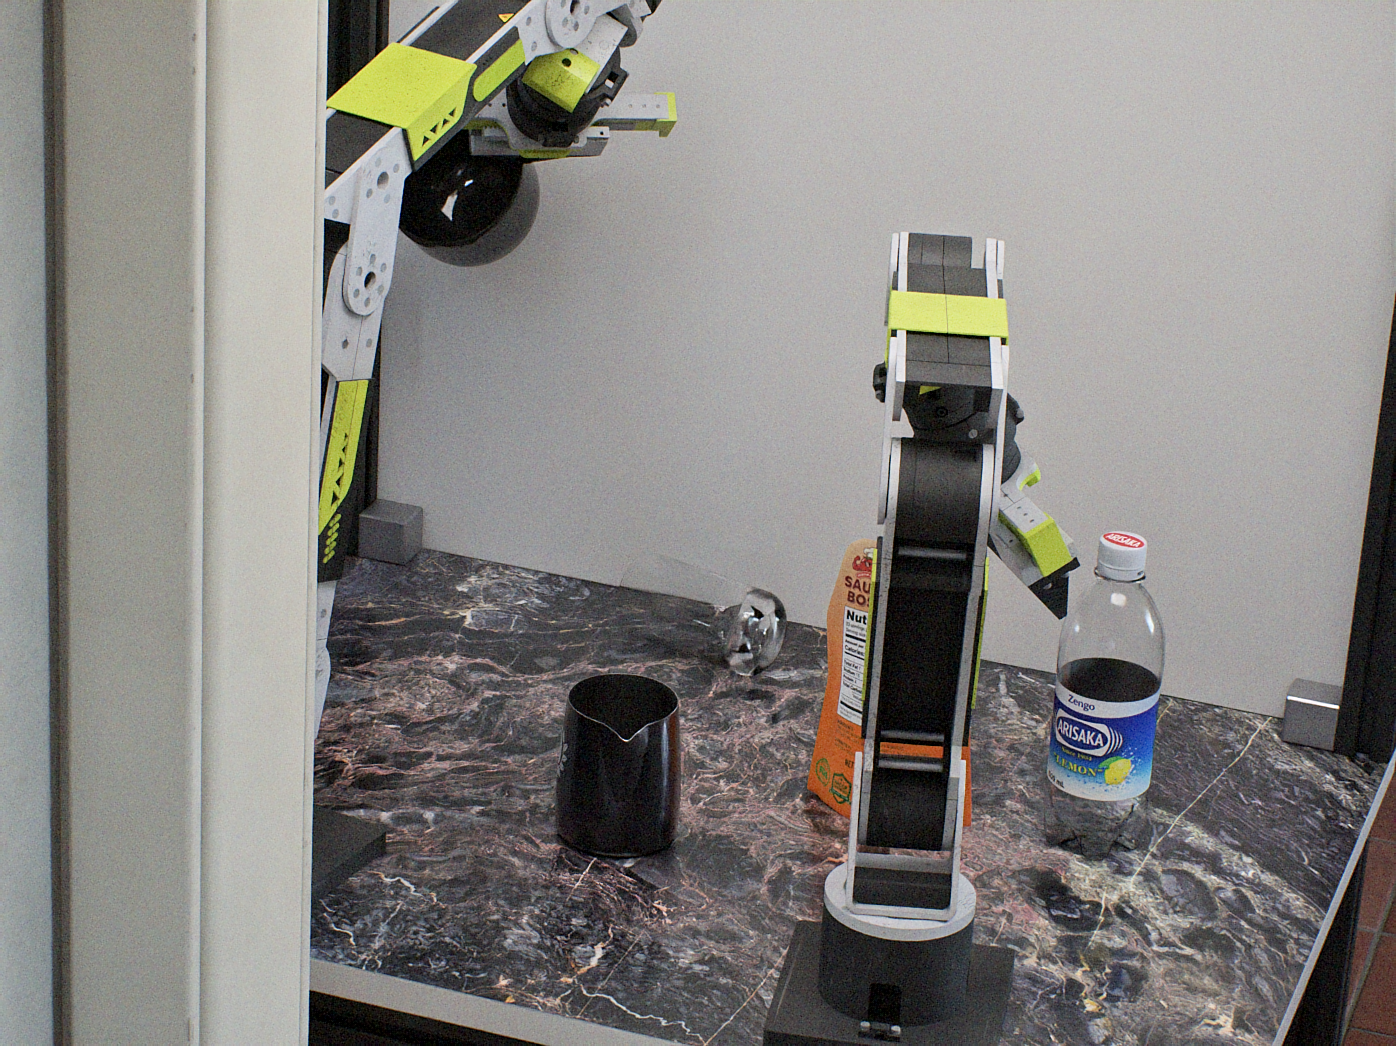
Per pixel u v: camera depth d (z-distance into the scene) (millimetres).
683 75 2839
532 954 2485
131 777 1845
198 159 1719
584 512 2996
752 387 2910
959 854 2381
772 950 2507
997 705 2856
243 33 1732
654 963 2483
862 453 2899
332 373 2465
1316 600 2820
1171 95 2722
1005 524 2492
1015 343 2827
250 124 1757
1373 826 4272
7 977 1858
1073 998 2473
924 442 2219
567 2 2559
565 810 2608
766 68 2816
